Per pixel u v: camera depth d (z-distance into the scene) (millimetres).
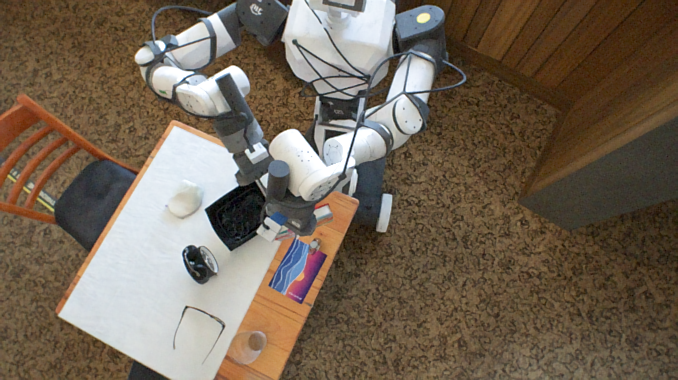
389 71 2236
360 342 1820
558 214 1860
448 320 1843
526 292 1875
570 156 1640
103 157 1598
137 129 2150
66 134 1413
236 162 792
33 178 2074
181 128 1319
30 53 2308
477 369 1779
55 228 1993
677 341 1799
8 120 1263
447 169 2061
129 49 2303
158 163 1282
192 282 1170
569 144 1751
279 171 589
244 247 1199
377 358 1799
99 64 2276
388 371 1782
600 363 1778
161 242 1206
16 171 2086
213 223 1170
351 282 1899
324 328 1840
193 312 1145
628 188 1394
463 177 2047
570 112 2014
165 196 1249
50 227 1994
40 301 1887
